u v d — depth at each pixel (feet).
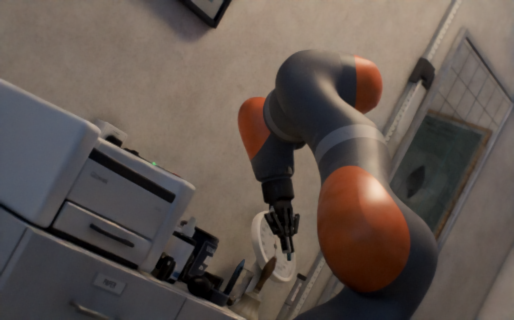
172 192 6.009
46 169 5.265
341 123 5.576
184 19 7.481
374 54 9.610
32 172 5.314
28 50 6.488
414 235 4.982
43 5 6.456
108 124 7.079
